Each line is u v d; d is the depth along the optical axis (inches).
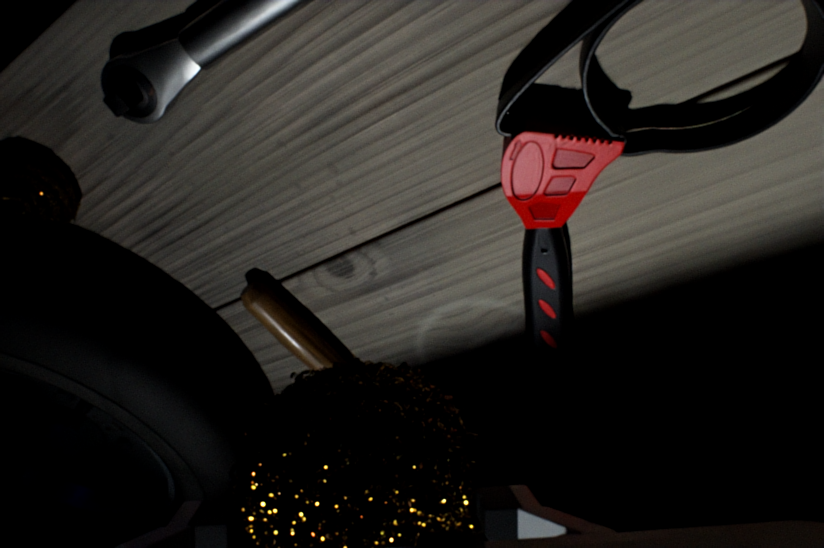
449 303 17.02
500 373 18.50
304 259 16.89
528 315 15.98
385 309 17.59
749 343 16.11
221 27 12.13
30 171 15.53
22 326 15.93
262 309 17.10
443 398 5.87
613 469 20.64
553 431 19.86
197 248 17.33
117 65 13.16
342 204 15.48
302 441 5.08
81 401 18.43
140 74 13.15
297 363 19.86
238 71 13.61
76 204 16.51
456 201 15.12
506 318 17.01
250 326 19.09
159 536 5.04
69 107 15.00
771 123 11.25
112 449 21.76
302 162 14.87
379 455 5.01
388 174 14.68
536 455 20.86
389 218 15.51
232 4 11.84
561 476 21.41
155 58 12.90
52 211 15.97
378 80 13.20
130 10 13.11
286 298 18.00
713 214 13.87
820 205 13.28
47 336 15.99
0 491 22.65
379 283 16.99
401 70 12.97
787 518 19.03
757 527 4.31
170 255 17.70
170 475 19.87
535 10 11.73
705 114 12.45
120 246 17.82
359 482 4.91
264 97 13.92
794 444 18.34
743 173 13.12
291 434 5.10
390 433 5.22
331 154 14.59
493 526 5.54
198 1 12.74
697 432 18.72
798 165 12.79
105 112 14.91
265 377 20.64
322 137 14.33
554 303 15.45
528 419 19.68
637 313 16.10
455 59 12.62
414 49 12.63
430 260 16.15
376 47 12.74
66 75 14.42
